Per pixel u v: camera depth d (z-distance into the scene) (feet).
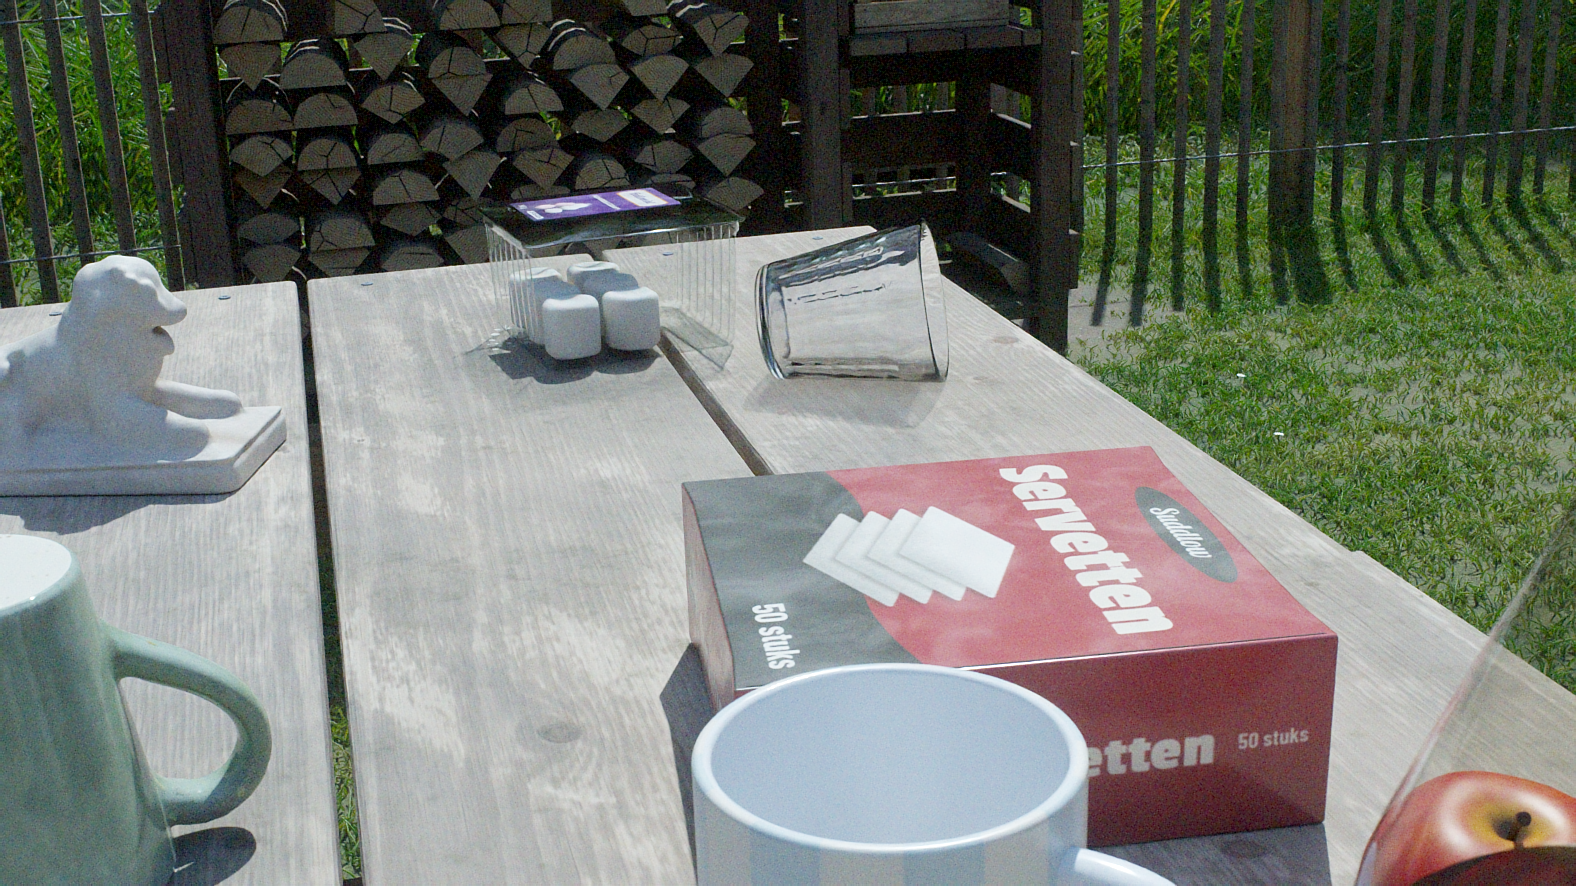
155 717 2.065
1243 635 1.708
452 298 3.808
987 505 2.042
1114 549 1.912
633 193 3.536
